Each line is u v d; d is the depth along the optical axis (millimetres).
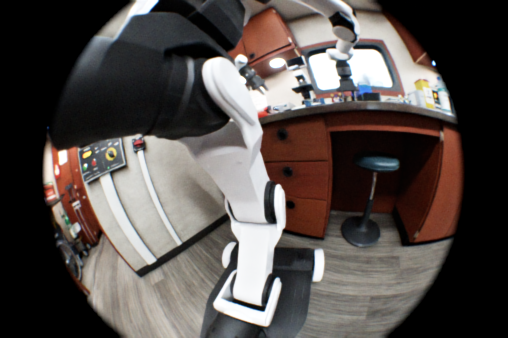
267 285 278
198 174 999
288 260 496
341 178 895
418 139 221
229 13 79
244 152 218
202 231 1012
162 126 105
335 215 936
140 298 244
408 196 357
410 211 300
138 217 566
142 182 614
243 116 172
